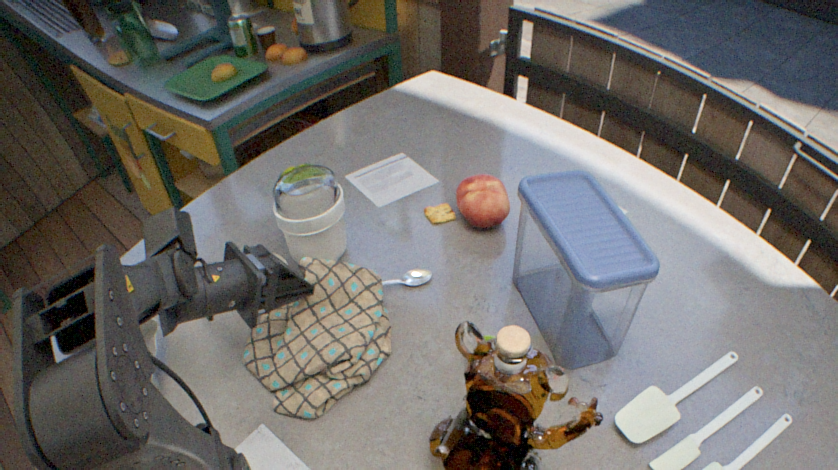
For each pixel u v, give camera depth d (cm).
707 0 354.3
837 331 80.7
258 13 126.2
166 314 52.7
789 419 71.9
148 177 154.8
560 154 95.2
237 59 106.0
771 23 339.0
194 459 40.6
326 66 107.7
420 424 71.0
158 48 118.3
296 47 111.5
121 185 216.8
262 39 108.8
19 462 154.4
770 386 74.9
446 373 74.1
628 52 90.2
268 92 101.8
